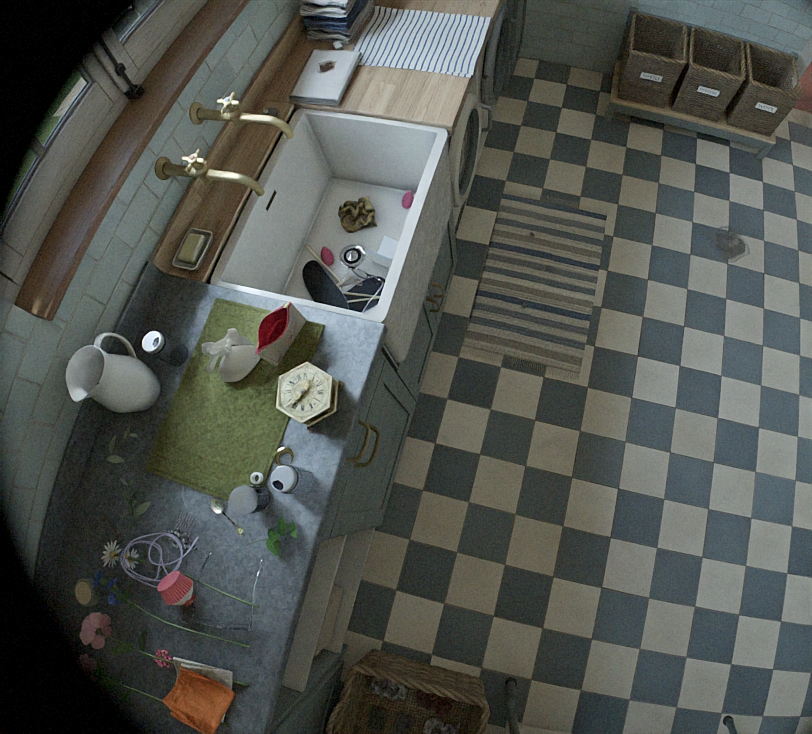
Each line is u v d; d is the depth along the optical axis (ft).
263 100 4.197
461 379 6.371
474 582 5.567
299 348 3.375
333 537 3.856
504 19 5.900
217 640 2.761
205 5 3.446
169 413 3.221
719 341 6.535
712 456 6.025
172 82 3.119
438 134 4.075
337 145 4.562
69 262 2.632
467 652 5.313
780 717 4.947
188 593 2.737
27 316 2.446
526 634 5.375
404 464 6.014
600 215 7.178
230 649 2.745
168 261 3.580
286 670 3.873
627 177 7.432
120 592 2.717
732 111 7.055
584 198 7.298
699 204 7.277
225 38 3.529
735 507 5.813
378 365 3.842
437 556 5.664
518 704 5.120
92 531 2.958
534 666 5.260
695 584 5.526
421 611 5.461
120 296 3.234
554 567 5.617
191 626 2.783
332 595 4.761
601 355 6.473
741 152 7.646
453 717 5.037
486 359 6.460
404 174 4.783
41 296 2.560
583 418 6.196
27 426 2.577
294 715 3.499
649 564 5.614
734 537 5.695
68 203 2.786
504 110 7.892
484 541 5.717
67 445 2.926
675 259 6.952
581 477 5.956
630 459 6.024
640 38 7.110
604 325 6.614
